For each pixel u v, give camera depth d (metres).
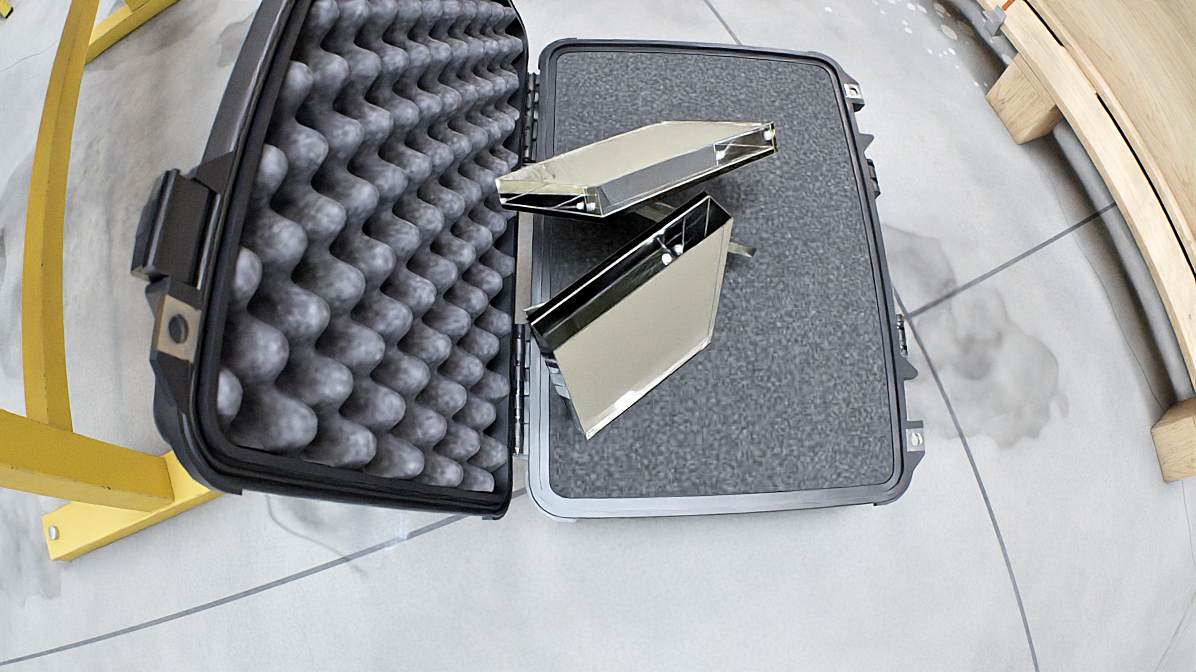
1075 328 0.673
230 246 0.214
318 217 0.279
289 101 0.258
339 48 0.311
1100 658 0.553
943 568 0.597
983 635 0.574
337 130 0.295
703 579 0.597
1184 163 0.541
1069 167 0.743
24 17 0.880
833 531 0.610
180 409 0.187
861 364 0.531
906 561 0.600
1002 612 0.580
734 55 0.616
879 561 0.601
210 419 0.199
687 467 0.507
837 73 0.609
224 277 0.211
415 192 0.388
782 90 0.606
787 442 0.513
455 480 0.390
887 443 0.513
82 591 0.562
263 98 0.234
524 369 0.520
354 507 0.610
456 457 0.419
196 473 0.194
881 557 0.602
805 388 0.525
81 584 0.564
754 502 0.493
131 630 0.555
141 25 0.811
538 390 0.515
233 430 0.234
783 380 0.526
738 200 0.570
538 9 0.781
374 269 0.328
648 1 0.788
